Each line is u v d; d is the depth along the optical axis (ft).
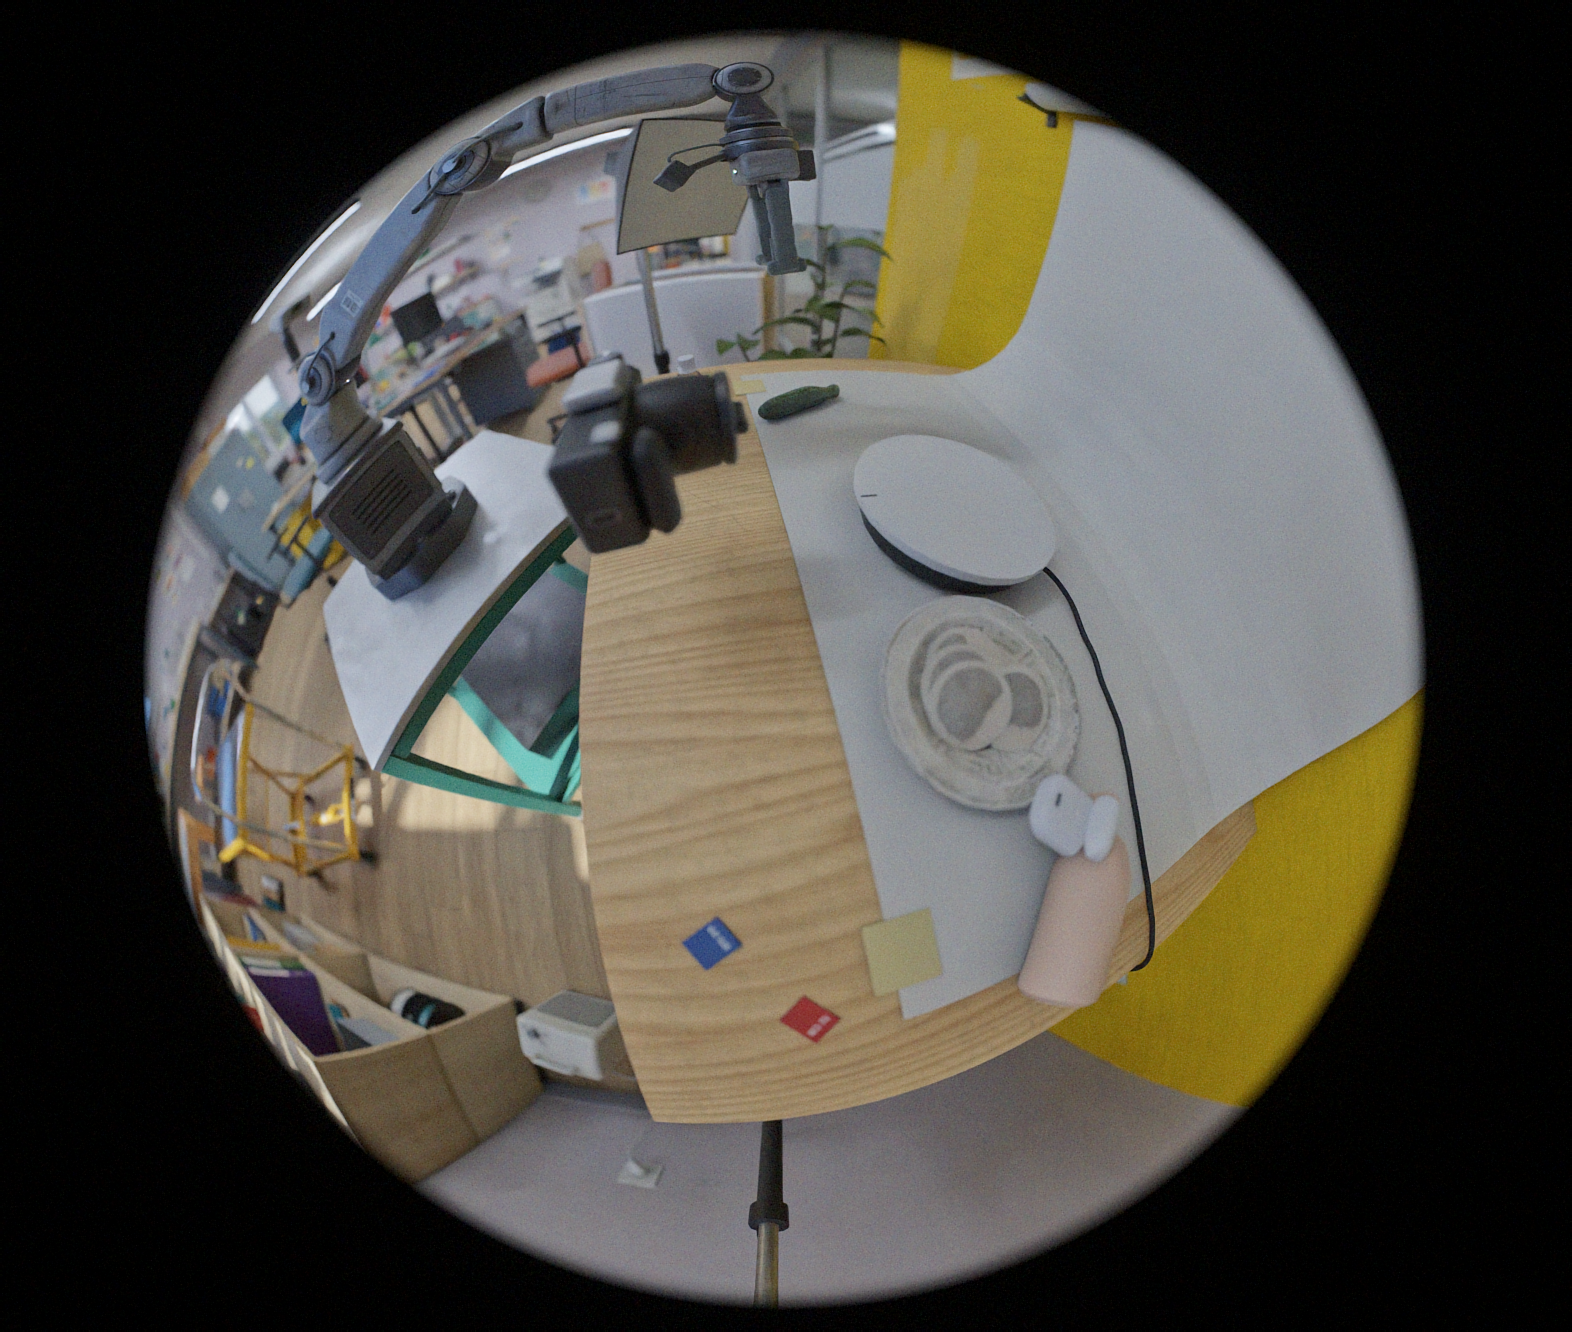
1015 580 0.859
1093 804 0.592
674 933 0.636
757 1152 1.146
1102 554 1.075
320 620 3.973
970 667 0.746
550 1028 1.538
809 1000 0.574
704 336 2.936
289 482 3.848
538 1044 1.431
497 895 2.559
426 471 1.035
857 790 0.762
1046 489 1.223
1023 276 1.108
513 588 1.330
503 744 2.489
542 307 7.661
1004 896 0.652
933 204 1.254
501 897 2.557
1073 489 1.197
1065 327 1.045
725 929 0.639
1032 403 1.368
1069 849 0.563
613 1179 0.660
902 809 0.744
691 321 2.765
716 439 0.578
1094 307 0.817
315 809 2.503
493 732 2.526
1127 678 0.875
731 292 2.487
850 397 1.459
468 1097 0.798
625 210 0.722
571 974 2.321
